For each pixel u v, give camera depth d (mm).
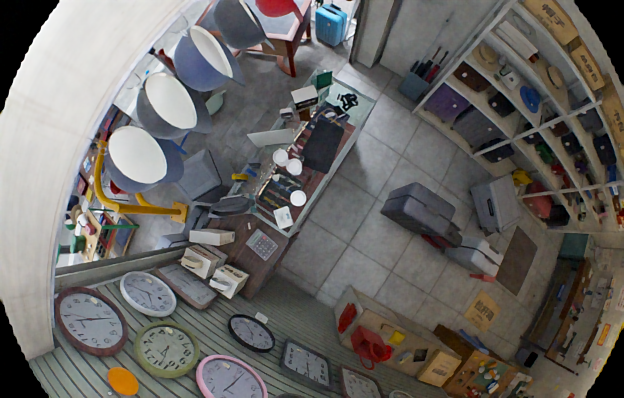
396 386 1397
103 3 138
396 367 1685
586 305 1603
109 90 279
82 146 281
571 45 545
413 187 1824
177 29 2686
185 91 554
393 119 2601
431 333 2283
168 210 2243
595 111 720
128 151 448
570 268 2326
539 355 2071
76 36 135
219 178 1929
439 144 2588
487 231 2339
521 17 858
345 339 1700
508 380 1652
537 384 1680
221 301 1330
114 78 274
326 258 2525
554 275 2499
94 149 1859
